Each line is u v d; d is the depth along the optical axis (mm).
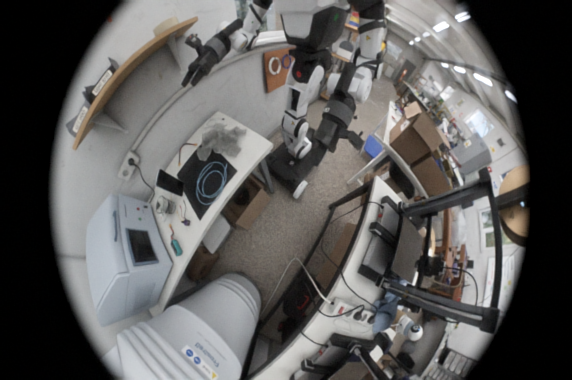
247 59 471
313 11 103
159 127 301
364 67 218
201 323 229
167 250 323
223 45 162
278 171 1075
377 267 315
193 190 414
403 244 290
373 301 307
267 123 1184
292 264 1015
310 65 341
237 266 974
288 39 239
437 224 1160
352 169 1350
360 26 109
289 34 210
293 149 889
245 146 490
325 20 129
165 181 296
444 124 723
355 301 314
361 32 126
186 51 174
